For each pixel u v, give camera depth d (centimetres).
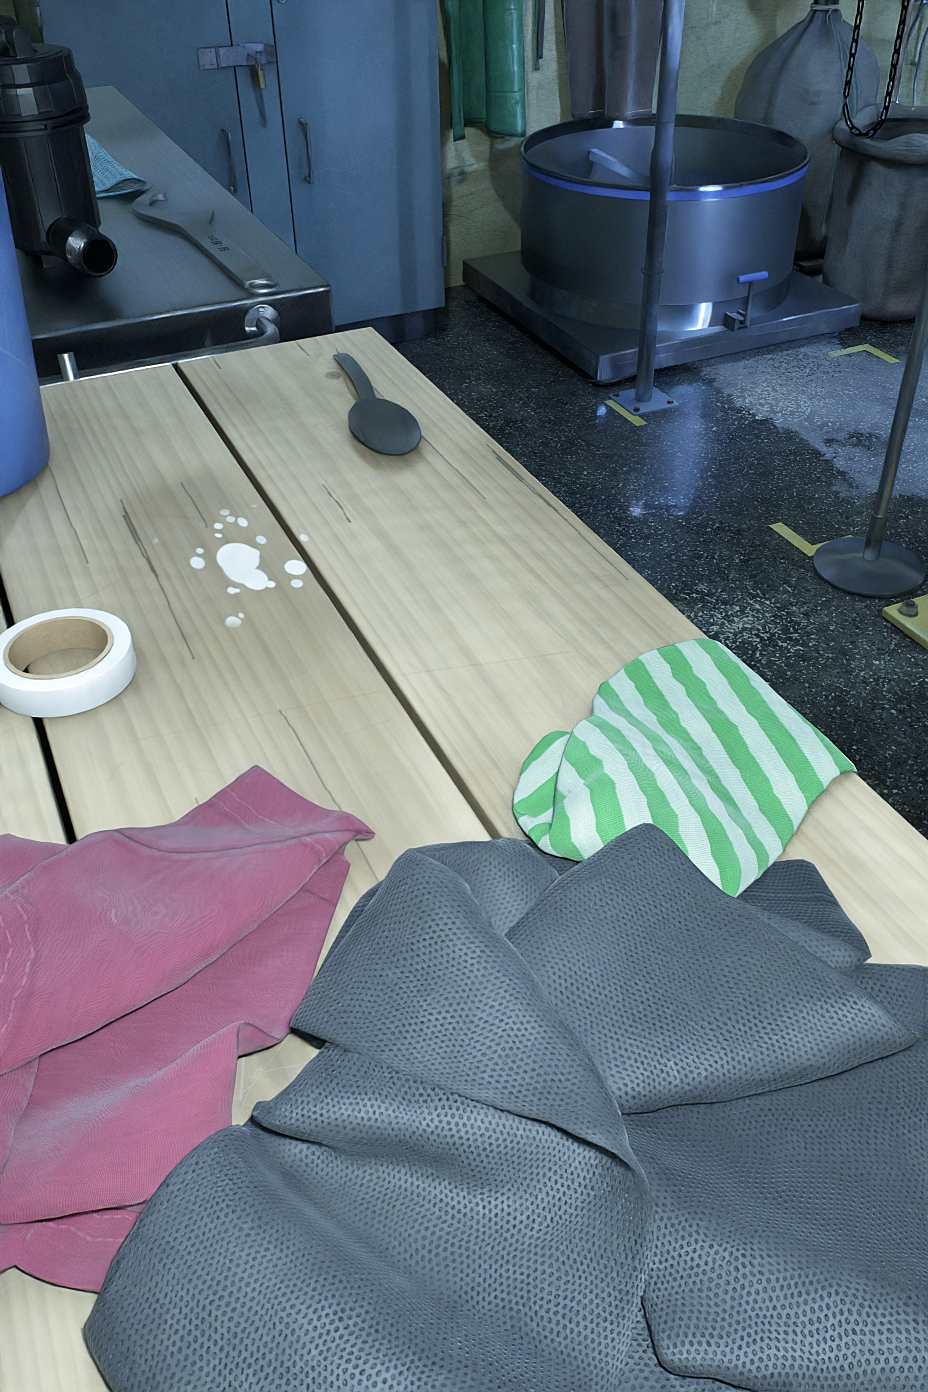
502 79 296.8
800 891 36.6
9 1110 29.8
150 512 56.7
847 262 307.1
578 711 44.4
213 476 59.4
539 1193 28.5
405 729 43.7
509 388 283.8
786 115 318.2
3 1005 31.1
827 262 312.9
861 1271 26.0
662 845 34.8
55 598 50.9
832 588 213.8
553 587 51.0
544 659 47.0
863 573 214.1
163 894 35.0
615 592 50.6
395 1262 27.6
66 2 231.4
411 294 295.3
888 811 39.9
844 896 37.0
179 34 242.5
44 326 86.5
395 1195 29.0
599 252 281.3
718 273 281.0
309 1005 31.5
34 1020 31.0
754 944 32.8
